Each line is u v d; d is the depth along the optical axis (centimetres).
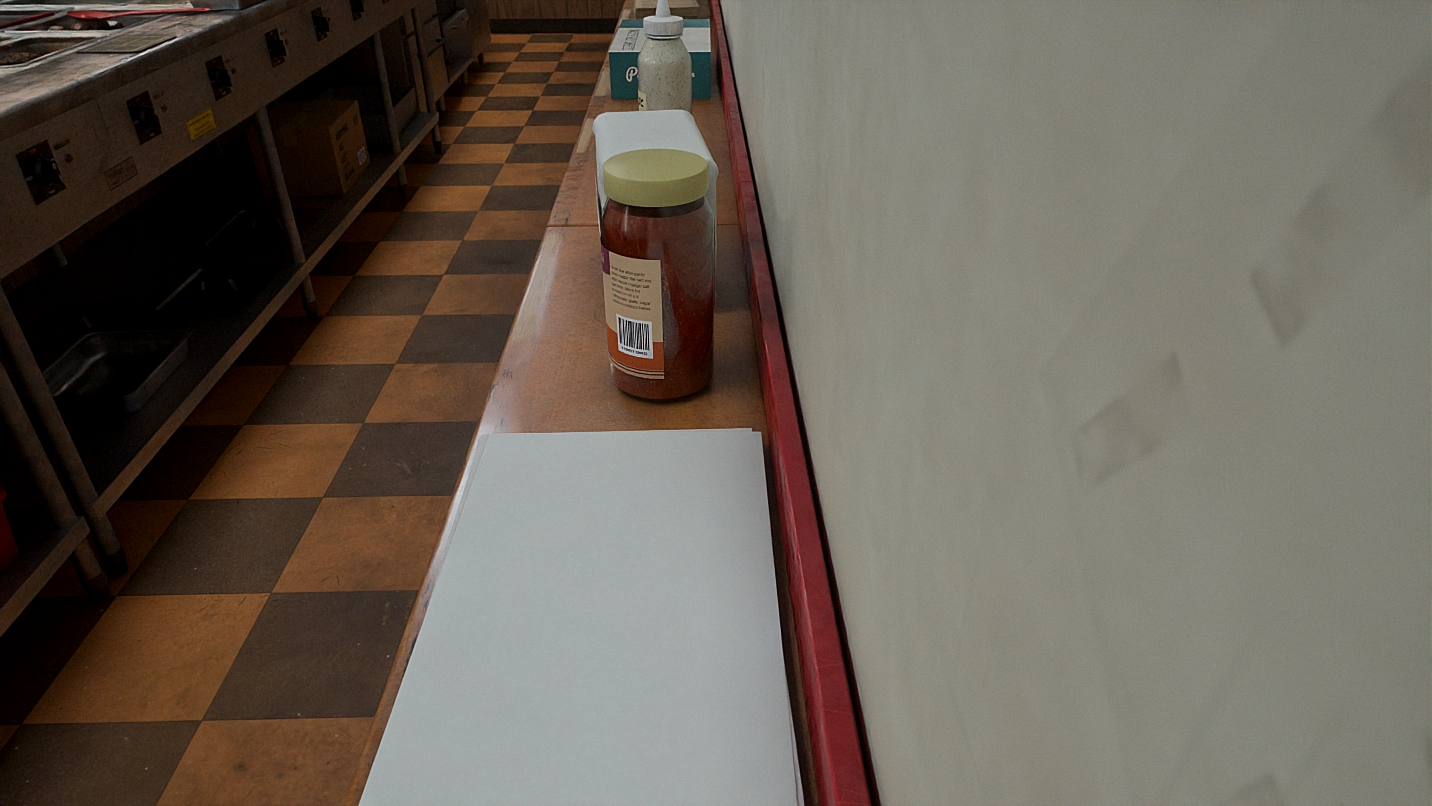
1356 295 9.2
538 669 43.0
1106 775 14.9
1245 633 11.1
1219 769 11.7
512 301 292.2
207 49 218.6
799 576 43.9
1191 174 12.1
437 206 366.2
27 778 145.8
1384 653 8.9
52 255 267.9
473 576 48.4
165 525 198.6
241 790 143.8
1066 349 16.3
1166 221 12.8
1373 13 8.9
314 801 142.2
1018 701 19.0
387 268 314.6
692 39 142.2
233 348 228.8
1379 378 8.9
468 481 55.6
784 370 60.2
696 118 129.2
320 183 319.1
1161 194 12.9
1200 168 11.9
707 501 53.7
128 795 143.1
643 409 64.5
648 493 54.4
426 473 214.4
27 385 160.3
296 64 268.0
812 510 47.8
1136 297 13.7
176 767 147.4
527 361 70.3
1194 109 12.1
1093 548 15.3
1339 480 9.4
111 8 231.6
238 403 240.7
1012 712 19.3
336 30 298.9
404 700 41.5
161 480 212.3
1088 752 15.6
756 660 43.5
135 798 142.7
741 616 45.9
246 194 323.0
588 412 64.1
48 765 147.8
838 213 41.2
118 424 198.3
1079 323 15.7
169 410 203.0
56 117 166.2
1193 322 12.1
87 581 175.4
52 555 163.5
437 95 452.0
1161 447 13.0
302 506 204.1
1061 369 16.5
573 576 48.4
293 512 202.3
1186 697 12.5
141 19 232.6
